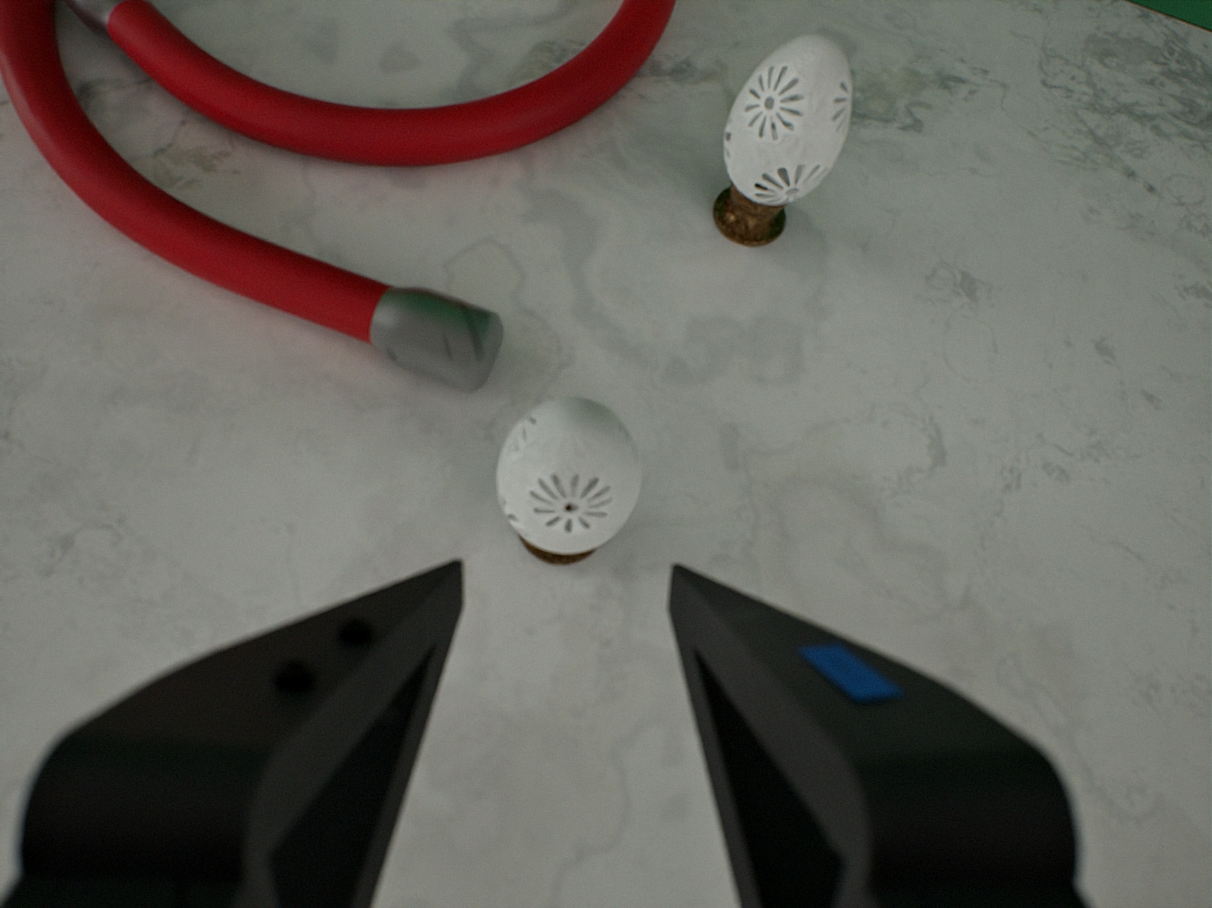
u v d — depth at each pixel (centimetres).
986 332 25.3
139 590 20.1
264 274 21.5
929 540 22.7
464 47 27.4
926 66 29.2
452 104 24.5
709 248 25.4
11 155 24.2
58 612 19.8
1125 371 25.3
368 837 10.1
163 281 23.2
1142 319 26.1
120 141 24.7
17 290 22.7
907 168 27.4
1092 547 23.1
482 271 24.3
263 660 8.9
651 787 19.7
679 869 19.1
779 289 25.1
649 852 19.2
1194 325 26.2
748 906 10.1
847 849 7.2
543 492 16.0
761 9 29.4
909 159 27.5
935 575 22.3
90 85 25.4
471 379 21.4
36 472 20.9
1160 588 22.8
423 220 24.8
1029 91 29.2
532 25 28.0
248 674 8.5
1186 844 20.4
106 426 21.5
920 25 29.9
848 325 24.9
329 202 24.7
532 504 16.4
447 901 18.4
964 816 6.8
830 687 8.7
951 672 21.4
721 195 25.9
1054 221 27.2
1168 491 24.0
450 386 22.9
